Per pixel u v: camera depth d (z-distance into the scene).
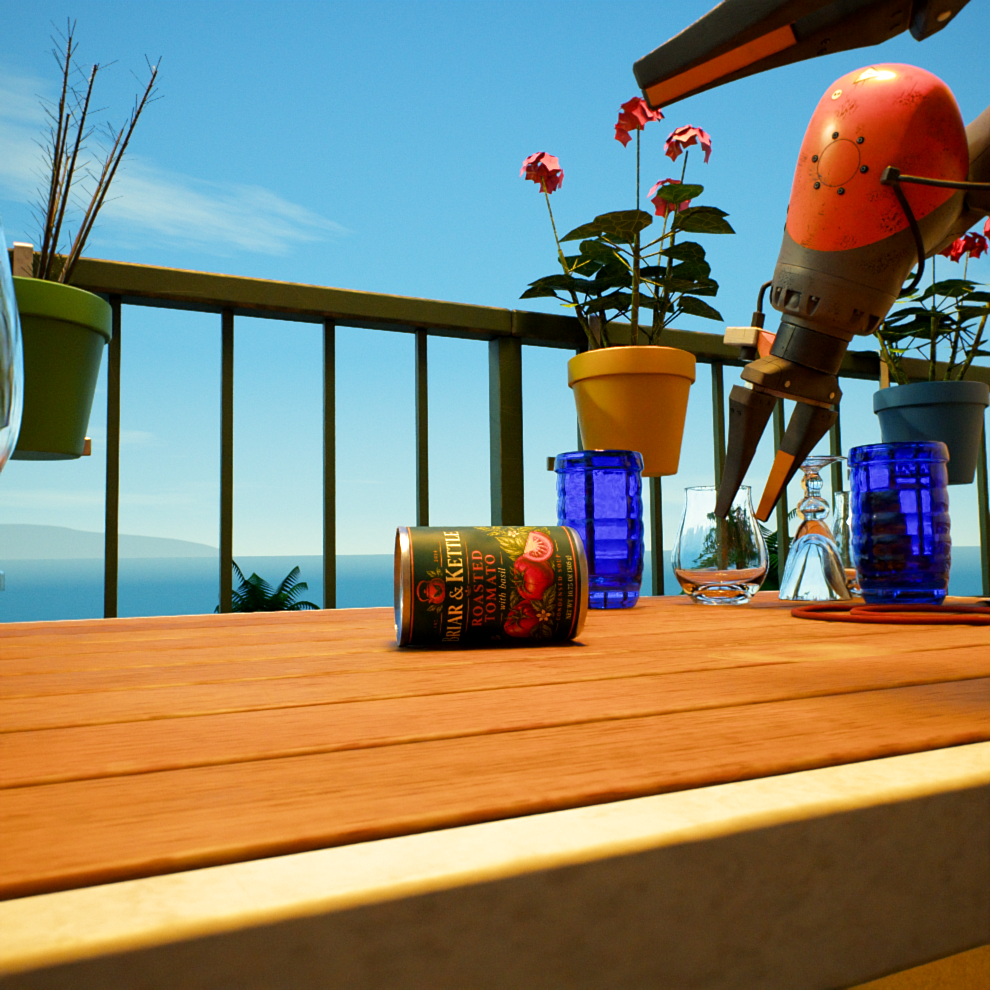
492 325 1.054
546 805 0.183
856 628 0.556
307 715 0.281
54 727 0.273
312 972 0.133
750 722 0.259
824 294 0.713
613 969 0.155
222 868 0.147
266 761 0.219
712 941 0.165
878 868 0.185
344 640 0.525
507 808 0.180
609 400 0.978
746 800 0.182
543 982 0.149
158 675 0.381
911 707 0.280
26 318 0.701
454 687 0.335
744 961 0.168
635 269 0.946
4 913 0.130
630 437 0.974
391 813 0.173
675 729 0.251
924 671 0.360
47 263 0.743
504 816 0.179
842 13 0.383
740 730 0.248
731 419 0.760
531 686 0.345
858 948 0.181
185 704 0.305
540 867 0.151
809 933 0.175
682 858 0.163
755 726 0.253
